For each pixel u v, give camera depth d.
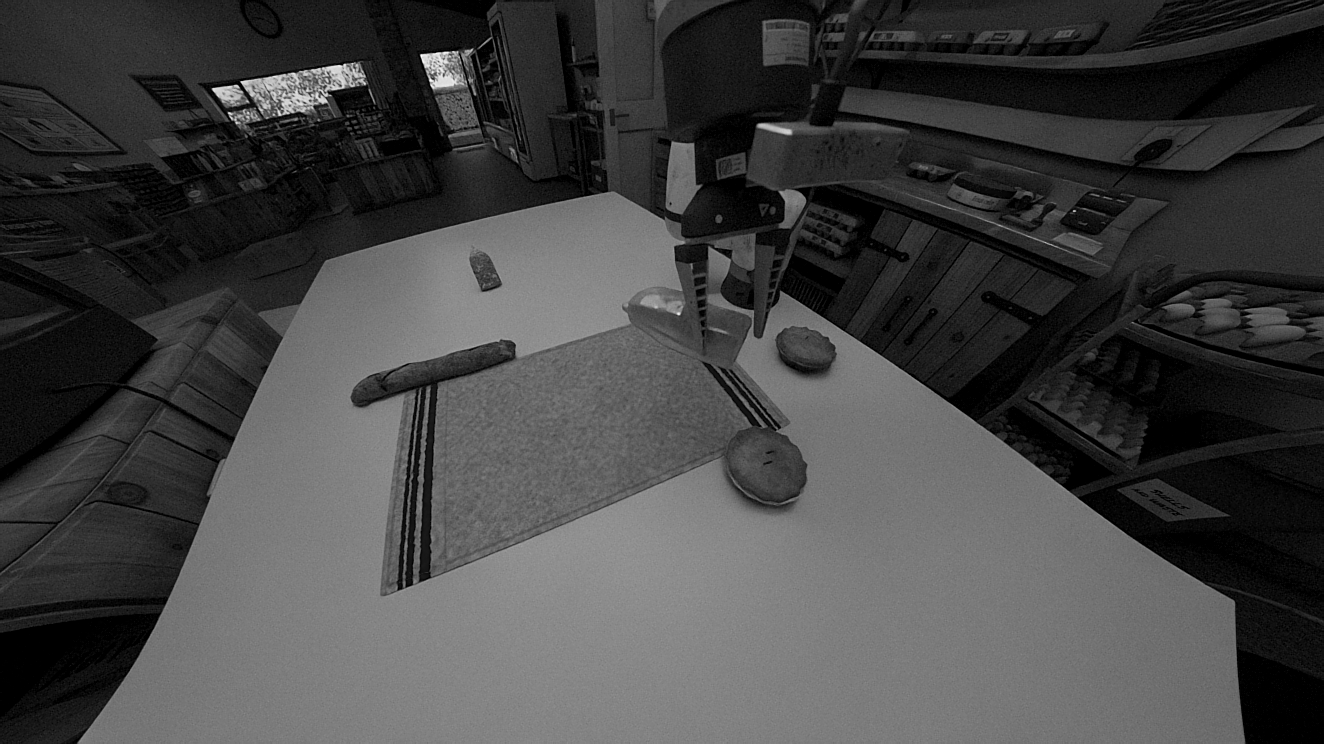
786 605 0.320
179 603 0.307
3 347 0.326
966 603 0.305
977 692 0.252
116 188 3.470
